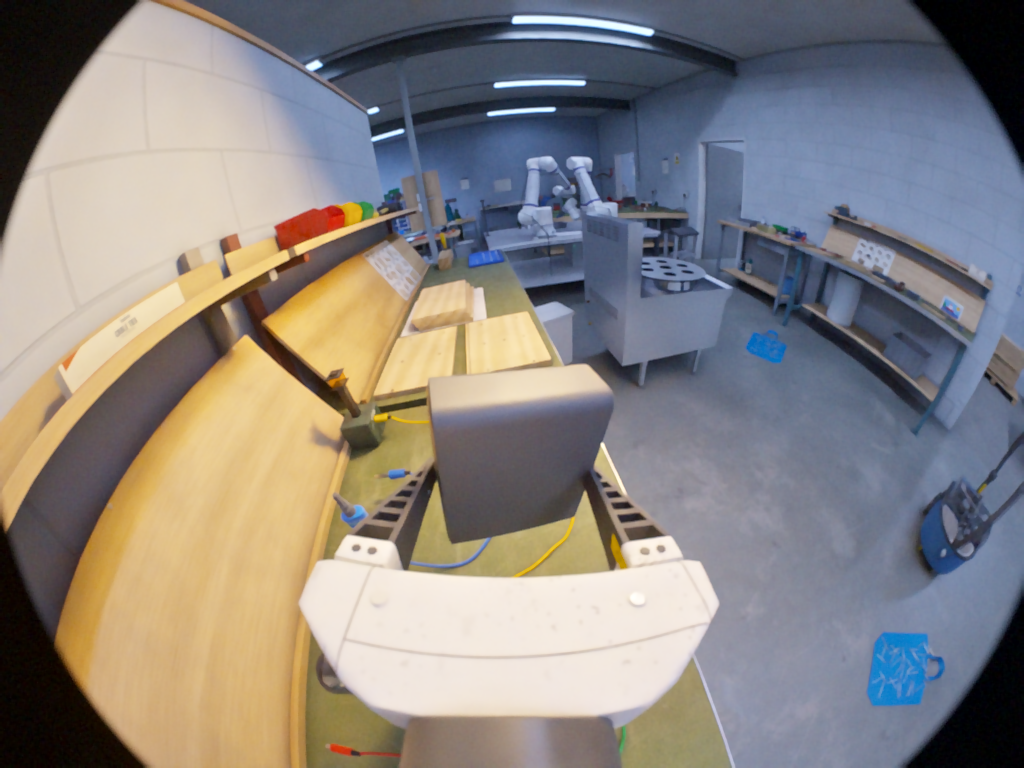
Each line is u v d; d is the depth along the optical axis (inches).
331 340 26.95
